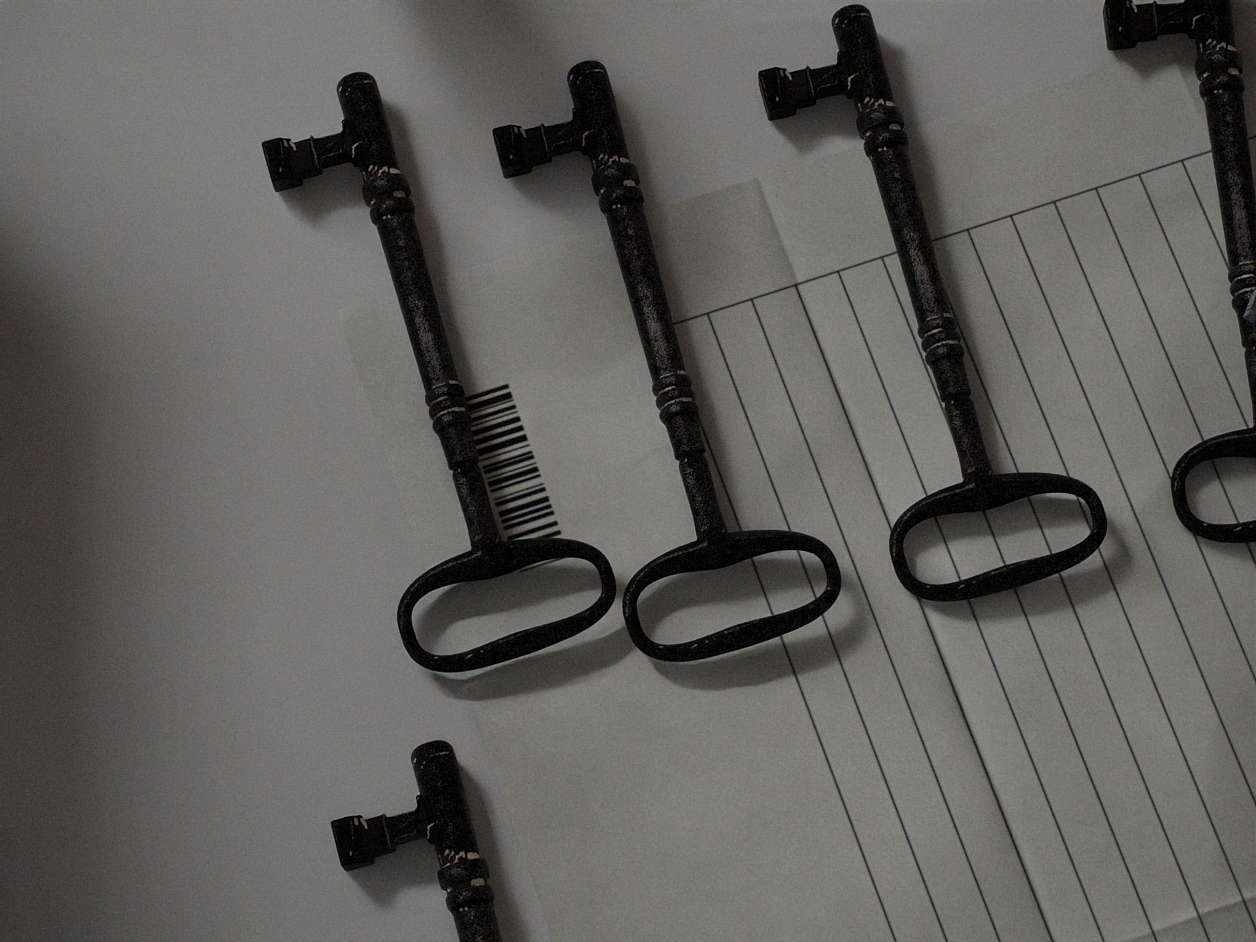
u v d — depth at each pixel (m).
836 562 0.578
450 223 0.603
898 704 0.575
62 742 0.571
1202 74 0.608
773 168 0.607
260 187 0.604
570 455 0.589
